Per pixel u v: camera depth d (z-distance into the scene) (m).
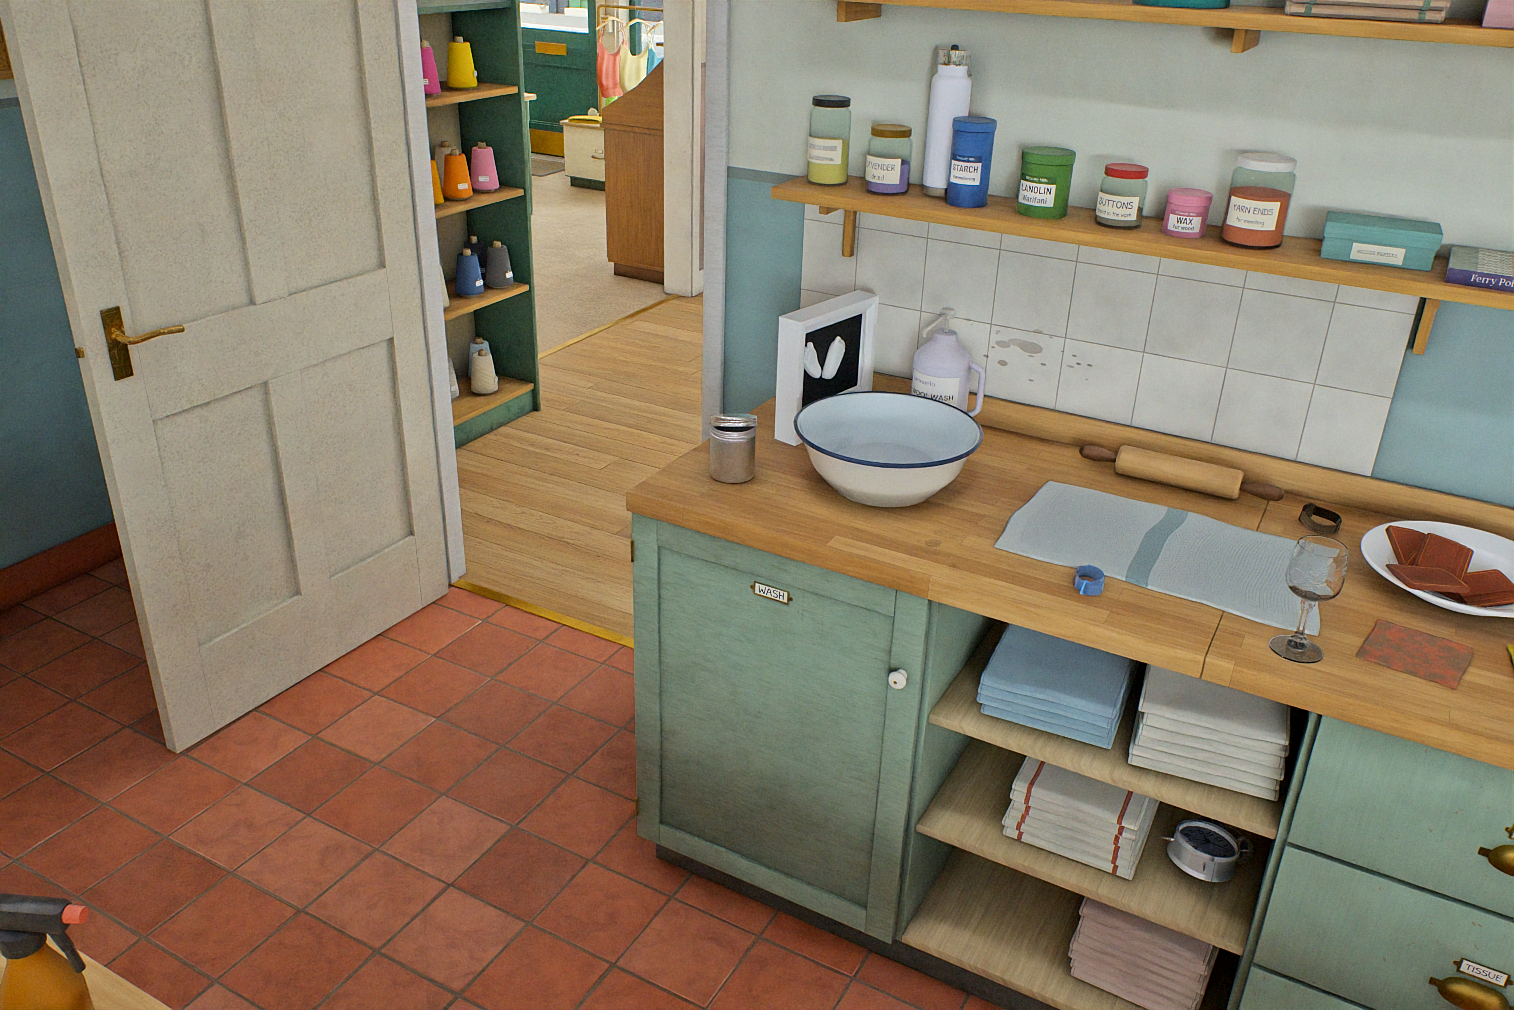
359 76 2.828
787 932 2.423
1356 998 1.826
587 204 8.103
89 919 2.399
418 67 3.017
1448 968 1.734
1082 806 2.039
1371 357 2.086
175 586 2.729
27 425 3.339
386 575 3.302
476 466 4.349
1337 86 1.969
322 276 2.881
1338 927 1.796
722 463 2.182
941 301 2.437
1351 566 1.983
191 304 2.601
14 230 3.183
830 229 2.499
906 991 2.300
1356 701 1.642
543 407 4.867
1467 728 1.592
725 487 2.181
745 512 2.094
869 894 2.244
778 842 2.323
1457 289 1.816
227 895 2.467
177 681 2.798
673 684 2.303
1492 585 1.878
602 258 6.902
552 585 3.613
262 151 2.641
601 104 8.519
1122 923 2.092
